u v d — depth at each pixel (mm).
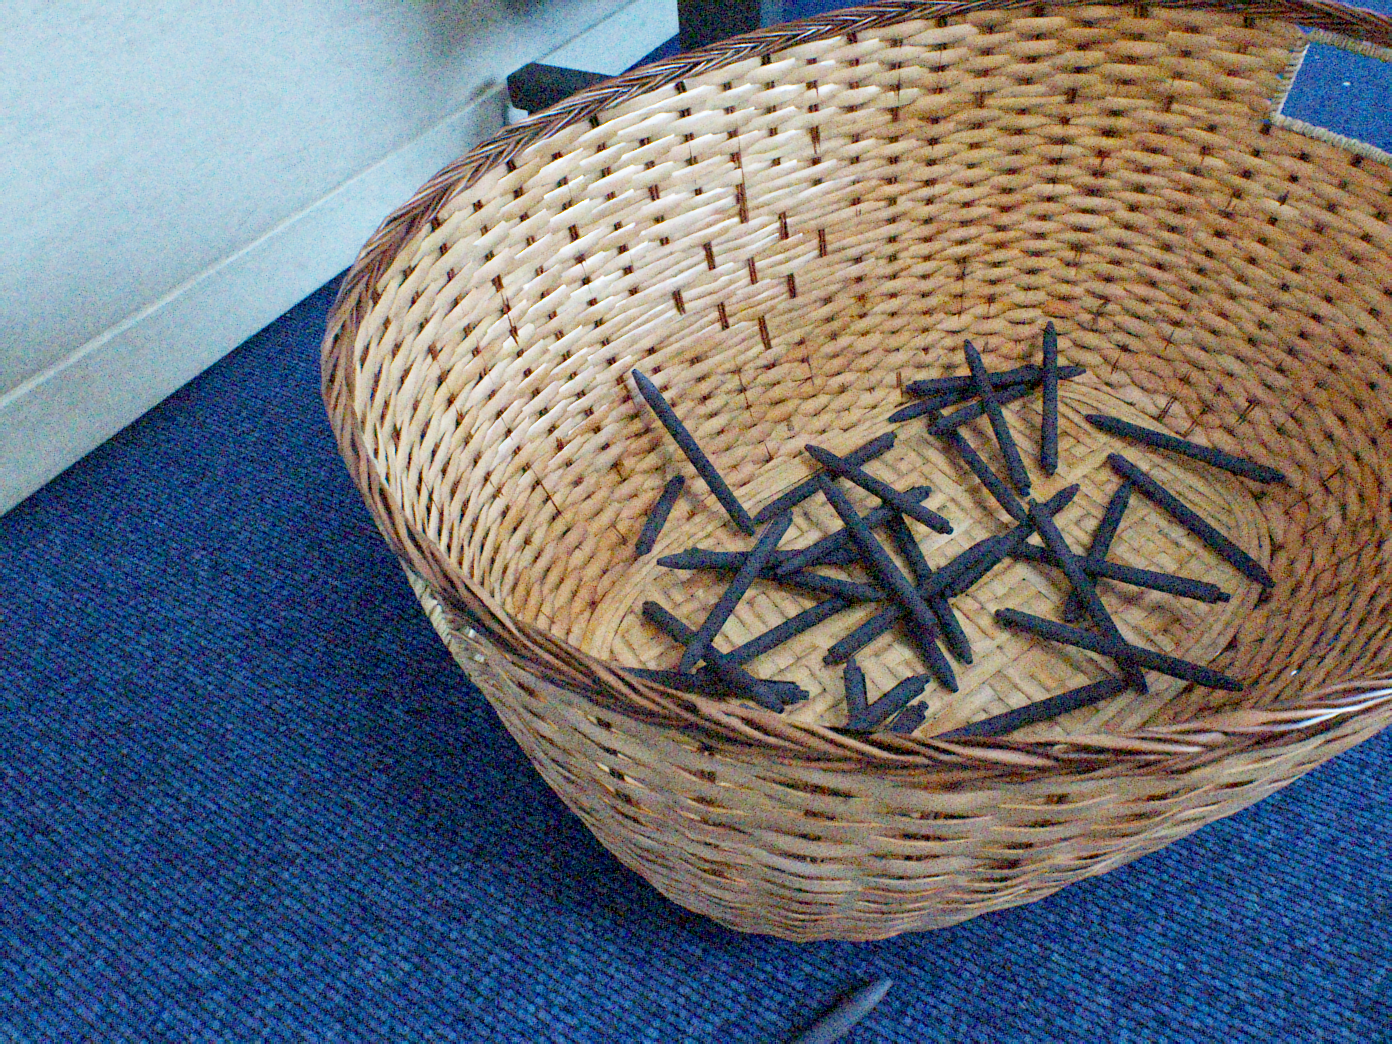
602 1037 411
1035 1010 409
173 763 518
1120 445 658
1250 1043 396
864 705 496
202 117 717
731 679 491
